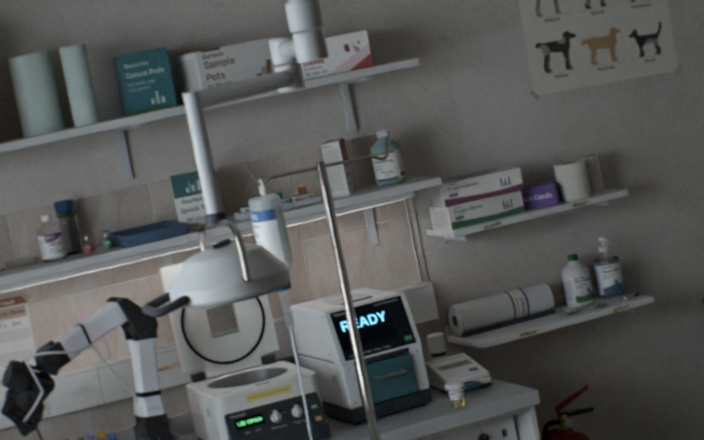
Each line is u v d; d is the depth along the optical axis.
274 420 4.648
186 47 5.099
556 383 5.517
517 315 5.357
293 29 2.803
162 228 4.833
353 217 5.272
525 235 5.472
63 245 4.836
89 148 5.008
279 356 5.162
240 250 2.778
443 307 5.383
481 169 5.418
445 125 5.376
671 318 5.652
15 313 4.932
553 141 5.499
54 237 4.815
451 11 5.377
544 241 5.494
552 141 5.498
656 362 5.636
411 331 4.869
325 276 5.245
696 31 5.668
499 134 5.437
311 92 5.230
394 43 5.316
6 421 4.894
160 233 4.831
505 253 5.450
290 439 4.643
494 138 5.431
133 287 5.050
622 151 5.582
